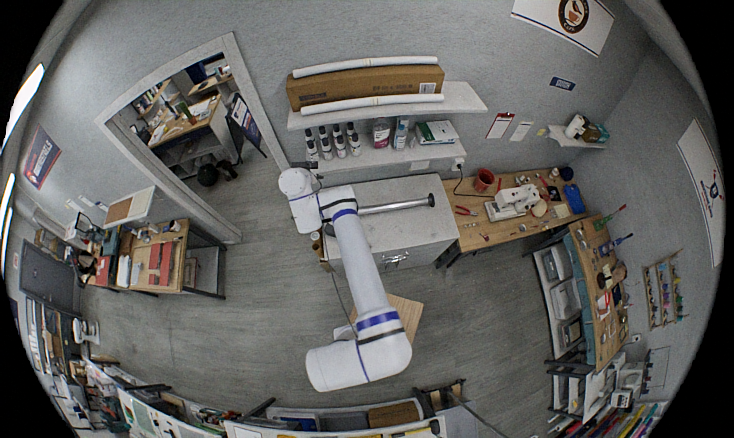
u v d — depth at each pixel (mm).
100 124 602
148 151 1068
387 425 1209
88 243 1597
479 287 2104
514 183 1789
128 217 1118
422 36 750
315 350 541
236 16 539
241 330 1979
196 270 2007
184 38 524
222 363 1790
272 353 1881
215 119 2306
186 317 2002
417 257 1811
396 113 864
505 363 1693
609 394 560
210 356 1813
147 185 1211
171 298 2097
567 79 870
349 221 762
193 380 1640
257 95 893
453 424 1196
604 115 1104
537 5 500
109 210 1166
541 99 1059
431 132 1160
